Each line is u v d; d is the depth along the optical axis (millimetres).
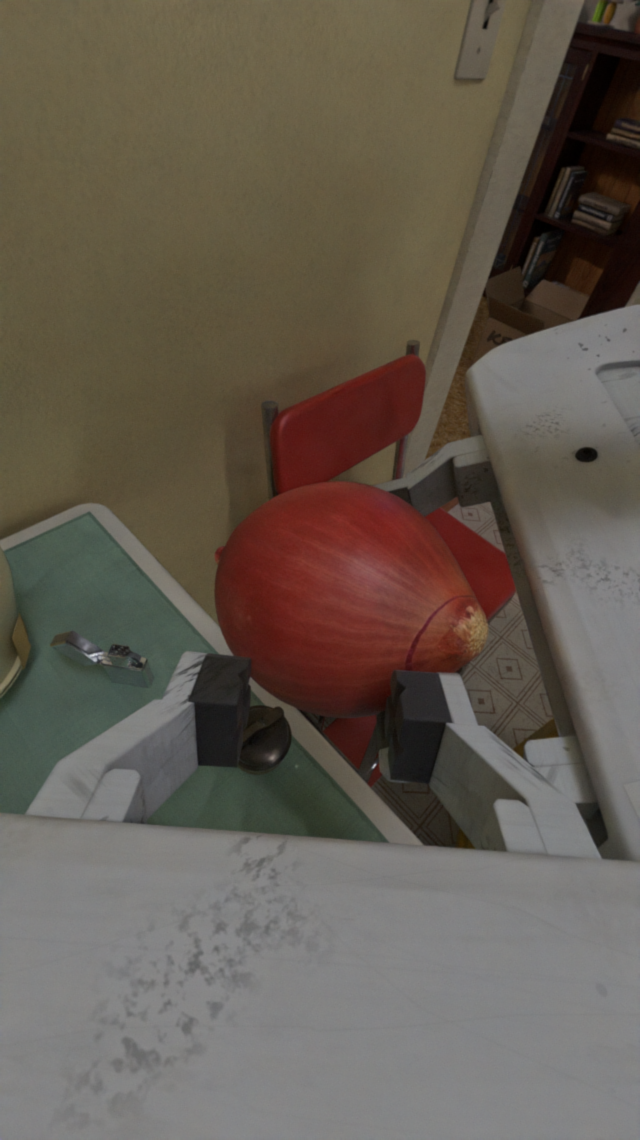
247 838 60
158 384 587
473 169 747
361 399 700
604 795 96
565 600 119
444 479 175
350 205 624
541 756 108
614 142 2361
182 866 56
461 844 1001
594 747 100
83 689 440
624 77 2372
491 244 877
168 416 628
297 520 120
